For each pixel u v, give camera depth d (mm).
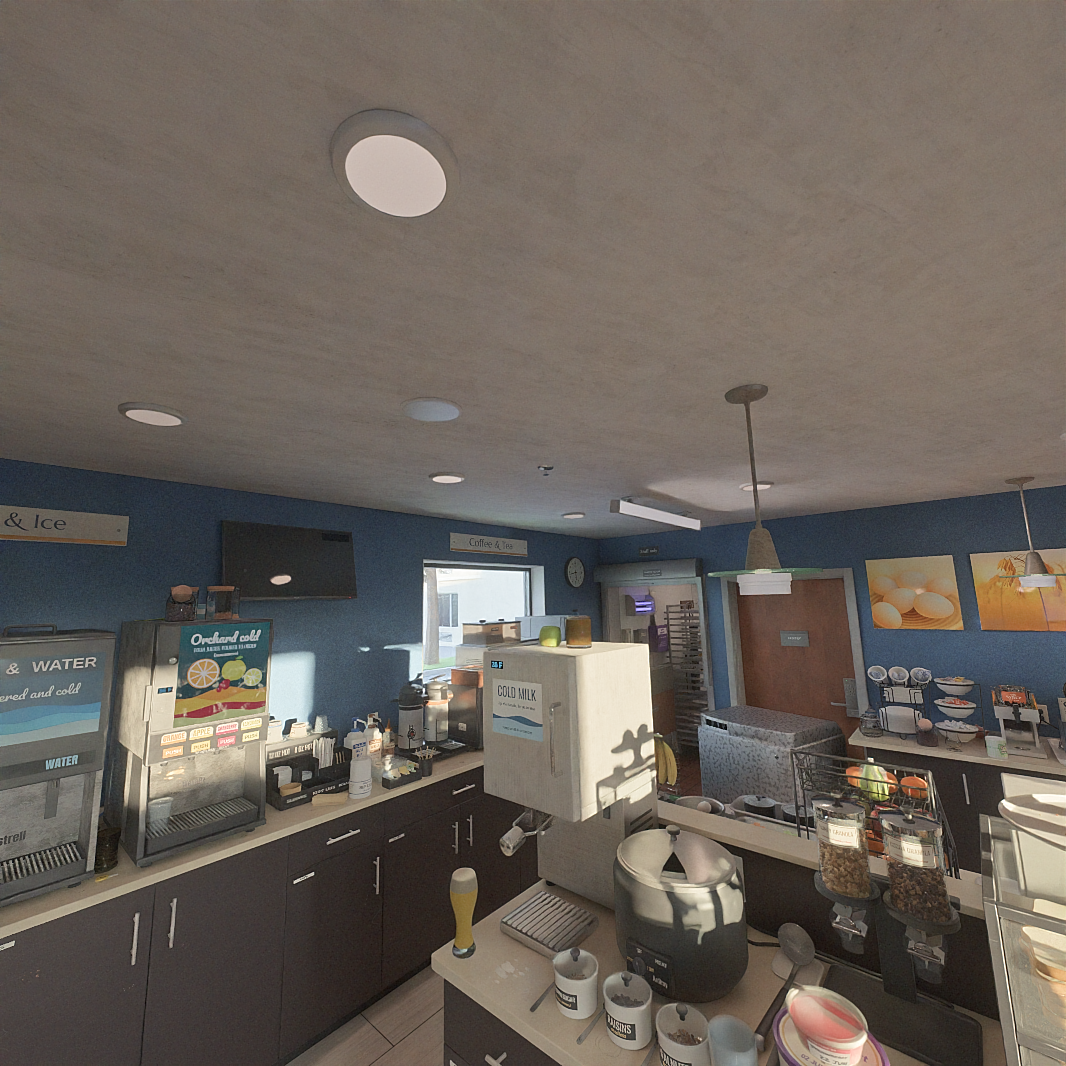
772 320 1148
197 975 1770
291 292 1003
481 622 3550
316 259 909
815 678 3981
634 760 1484
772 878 1337
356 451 2056
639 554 4952
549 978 1186
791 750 1446
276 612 2757
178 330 1130
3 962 1439
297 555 2806
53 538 2102
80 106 623
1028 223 862
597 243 886
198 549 2512
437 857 2565
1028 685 3088
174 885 1752
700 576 4447
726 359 1333
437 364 1322
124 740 1973
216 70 586
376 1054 2060
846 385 1518
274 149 689
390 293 1014
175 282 964
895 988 1100
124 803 1879
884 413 1764
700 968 1075
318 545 2918
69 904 1536
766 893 1343
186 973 1748
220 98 618
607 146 696
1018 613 3130
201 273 940
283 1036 1948
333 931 2136
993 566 3227
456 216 816
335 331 1150
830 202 806
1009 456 2378
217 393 1468
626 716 1480
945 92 632
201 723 1880
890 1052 974
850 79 613
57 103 619
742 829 1443
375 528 3286
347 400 1540
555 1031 1040
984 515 3301
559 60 584
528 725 1371
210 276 949
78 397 1472
